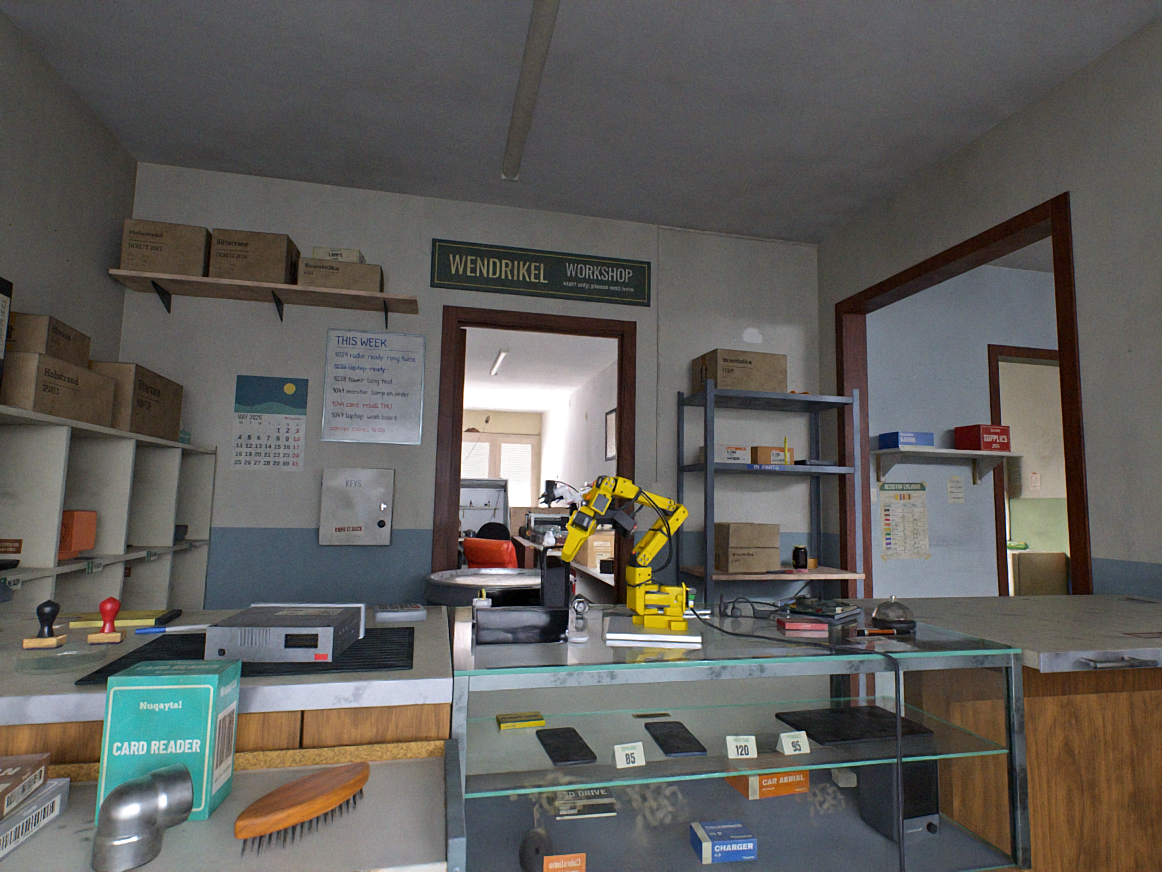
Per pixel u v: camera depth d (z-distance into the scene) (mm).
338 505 2855
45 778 693
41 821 664
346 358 2997
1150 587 1872
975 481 3716
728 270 3503
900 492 3616
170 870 599
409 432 3030
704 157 2751
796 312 3574
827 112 2418
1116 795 1512
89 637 1039
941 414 3729
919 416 3694
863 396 3345
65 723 817
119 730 687
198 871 598
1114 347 2001
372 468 2904
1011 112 2394
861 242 3251
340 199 3068
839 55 2110
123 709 690
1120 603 1741
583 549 4691
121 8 1969
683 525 3306
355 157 2809
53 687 816
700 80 2250
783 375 3137
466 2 1917
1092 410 2060
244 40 2097
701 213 3285
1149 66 1933
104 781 680
